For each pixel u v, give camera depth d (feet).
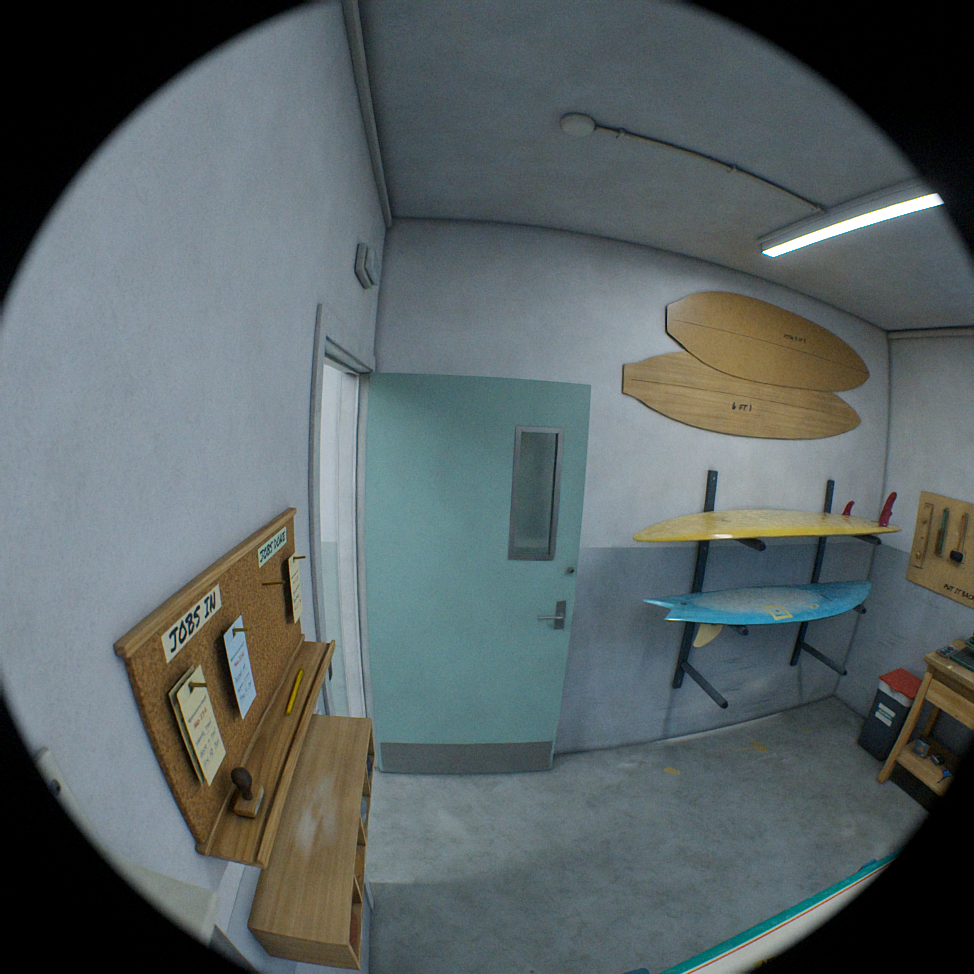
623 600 8.096
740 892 4.456
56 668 0.676
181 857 0.991
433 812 6.700
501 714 7.609
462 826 6.420
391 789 7.163
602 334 7.255
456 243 6.696
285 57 1.343
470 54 2.588
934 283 4.612
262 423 2.325
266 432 2.403
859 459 8.459
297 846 1.878
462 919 4.468
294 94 1.654
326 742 2.878
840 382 7.997
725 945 1.979
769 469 8.104
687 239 6.425
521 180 5.162
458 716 7.523
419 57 2.601
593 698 8.390
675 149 3.772
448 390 6.615
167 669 1.206
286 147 1.834
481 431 6.770
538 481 7.524
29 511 0.635
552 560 7.224
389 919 4.312
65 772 0.594
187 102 0.832
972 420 5.807
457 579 7.099
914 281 4.934
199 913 0.485
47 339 0.632
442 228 6.619
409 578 7.010
